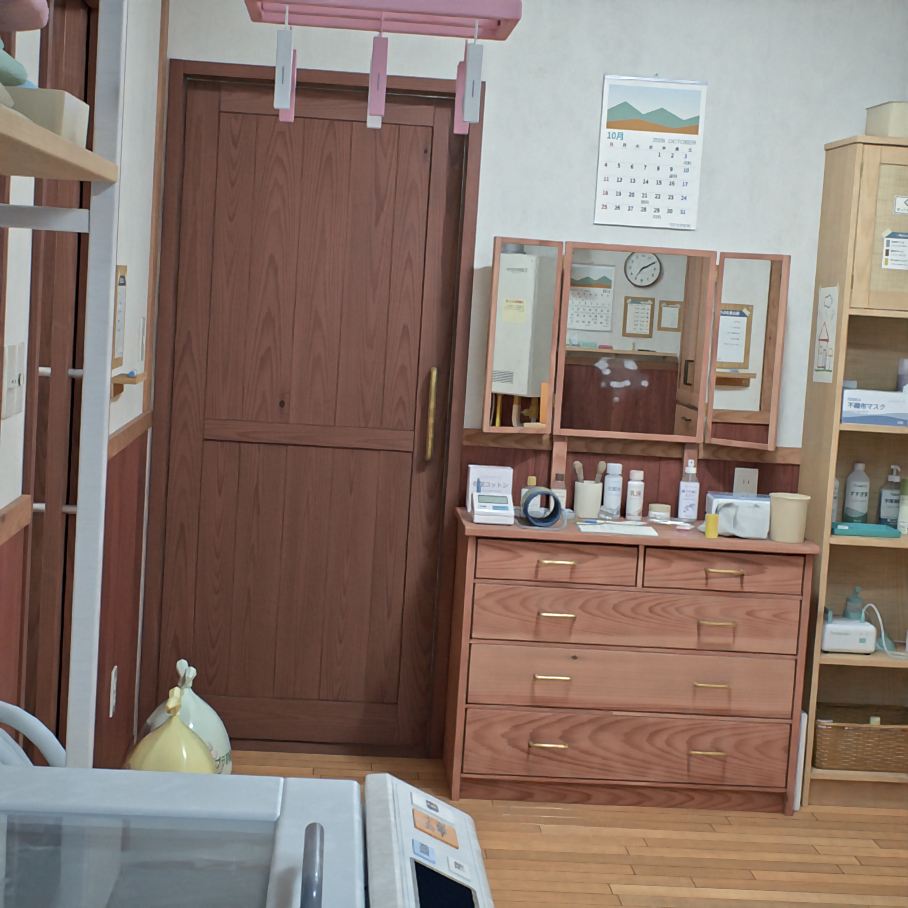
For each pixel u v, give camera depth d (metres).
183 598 5.332
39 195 3.103
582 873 4.363
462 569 4.970
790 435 5.307
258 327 5.279
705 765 4.938
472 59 1.413
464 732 4.928
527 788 4.939
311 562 5.356
